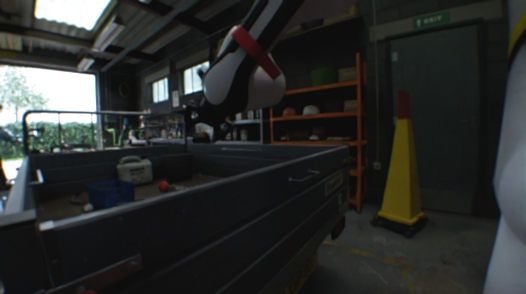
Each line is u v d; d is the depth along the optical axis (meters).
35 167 1.198
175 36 4.828
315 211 0.788
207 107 0.506
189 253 0.340
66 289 0.193
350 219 2.090
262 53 0.294
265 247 0.515
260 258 0.502
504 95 1.681
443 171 2.044
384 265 1.325
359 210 2.224
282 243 0.584
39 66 4.635
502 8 1.602
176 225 0.317
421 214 1.758
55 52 4.765
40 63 4.526
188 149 2.127
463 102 1.892
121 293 0.249
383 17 2.260
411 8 2.079
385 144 2.380
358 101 2.144
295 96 3.015
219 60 0.326
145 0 2.615
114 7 3.165
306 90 2.498
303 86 2.963
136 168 1.603
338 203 1.013
